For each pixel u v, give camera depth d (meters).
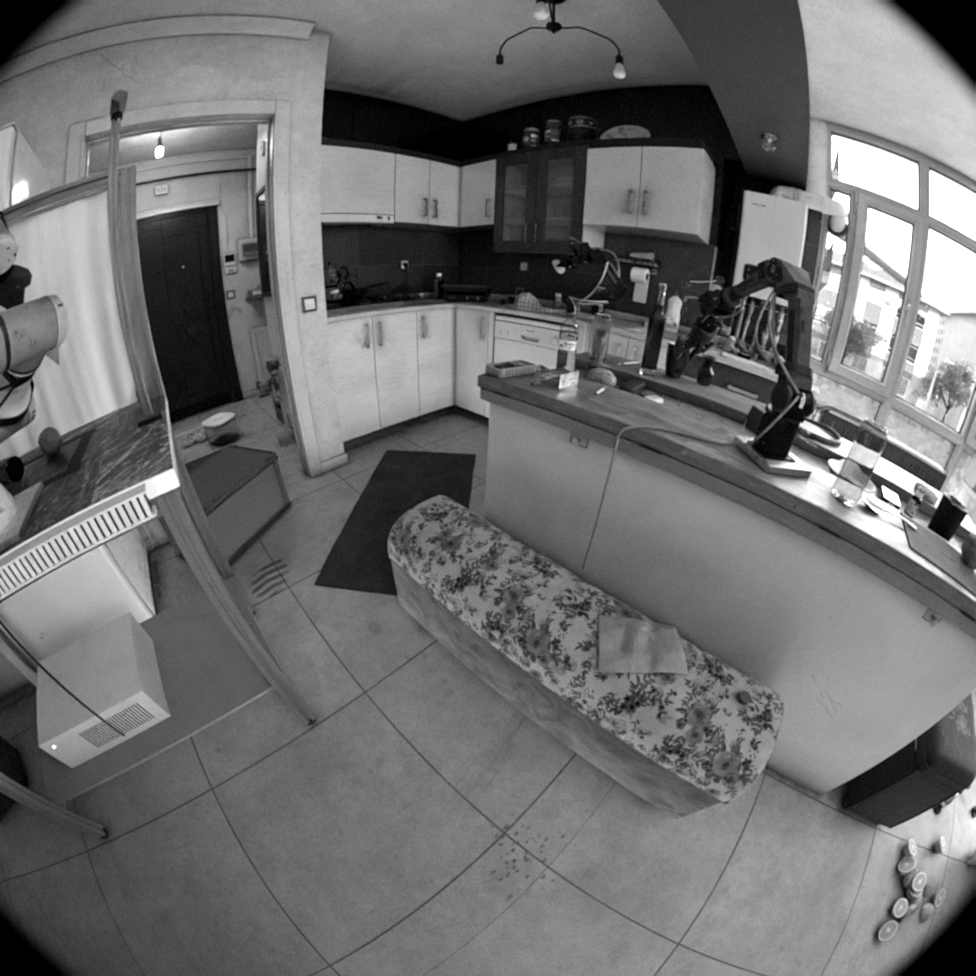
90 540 0.326
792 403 0.527
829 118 0.712
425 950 0.396
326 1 0.527
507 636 0.823
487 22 0.831
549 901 0.515
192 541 0.489
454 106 1.874
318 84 0.969
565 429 0.852
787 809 0.584
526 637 0.790
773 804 0.615
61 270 0.399
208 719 0.663
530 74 1.350
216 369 2.985
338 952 0.355
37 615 0.592
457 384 2.762
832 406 1.504
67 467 0.418
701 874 0.504
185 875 0.403
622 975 0.300
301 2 0.487
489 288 2.510
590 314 2.216
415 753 0.869
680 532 0.757
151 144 1.233
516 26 0.854
